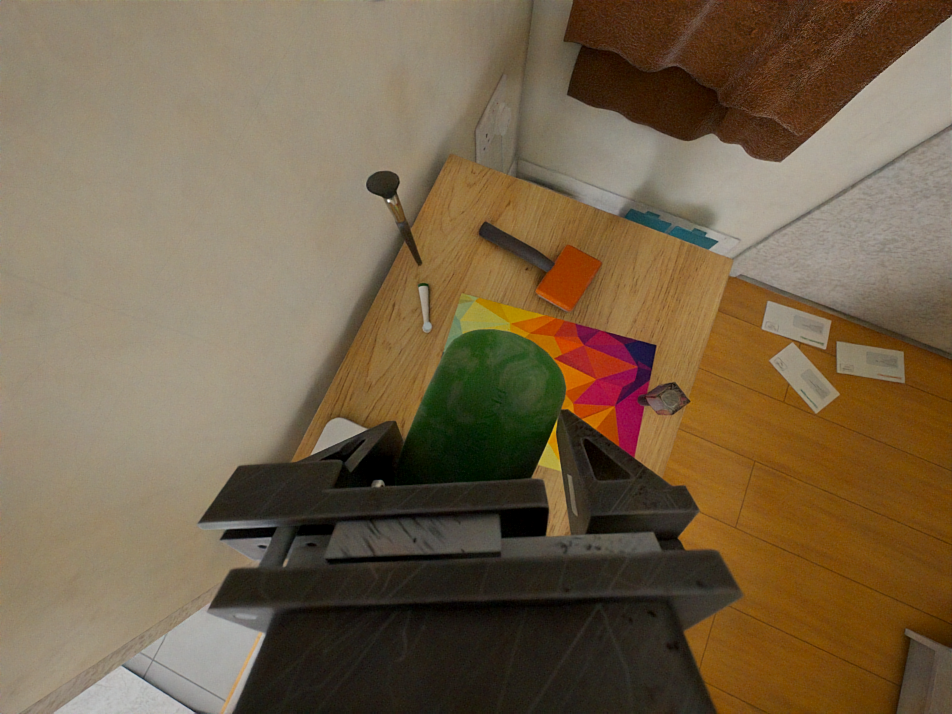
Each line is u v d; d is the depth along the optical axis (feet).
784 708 2.765
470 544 0.213
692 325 1.407
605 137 2.611
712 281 1.439
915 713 2.652
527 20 2.009
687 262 1.457
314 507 0.238
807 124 1.755
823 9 1.365
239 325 0.890
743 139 2.098
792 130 1.815
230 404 0.978
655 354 1.387
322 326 1.267
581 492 0.321
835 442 3.131
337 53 0.832
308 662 0.175
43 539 0.650
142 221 0.591
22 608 0.666
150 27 0.501
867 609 2.883
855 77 1.520
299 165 0.862
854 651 2.829
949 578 2.915
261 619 0.209
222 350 0.871
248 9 0.612
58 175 0.475
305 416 1.426
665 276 1.447
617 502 0.298
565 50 2.155
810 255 2.845
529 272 1.461
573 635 0.174
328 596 0.190
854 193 2.192
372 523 0.232
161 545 0.948
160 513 0.898
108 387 0.649
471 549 0.211
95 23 0.450
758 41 1.579
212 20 0.569
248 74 0.657
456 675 0.165
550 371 0.372
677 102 2.014
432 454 0.368
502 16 1.653
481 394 0.363
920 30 1.315
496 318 1.425
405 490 0.242
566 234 1.490
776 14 1.478
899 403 3.184
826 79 1.590
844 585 2.919
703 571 0.182
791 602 2.902
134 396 0.704
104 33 0.461
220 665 2.890
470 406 0.364
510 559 0.197
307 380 1.323
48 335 0.535
